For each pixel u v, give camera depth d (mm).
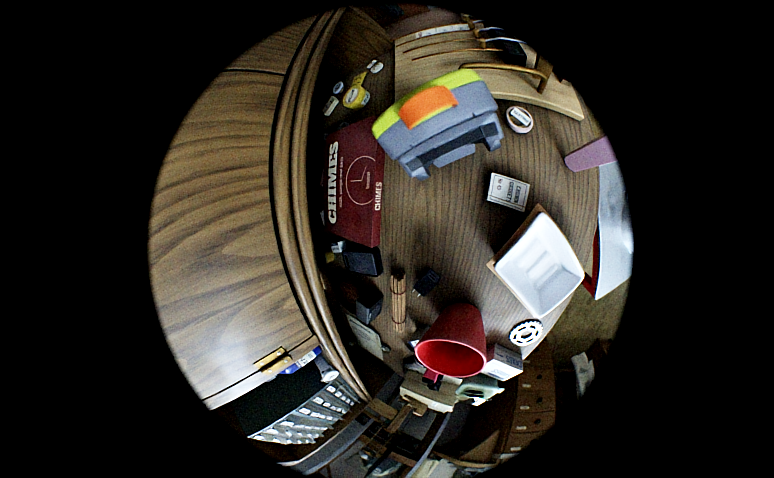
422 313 266
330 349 141
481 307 190
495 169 130
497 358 151
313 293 119
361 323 422
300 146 77
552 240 85
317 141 288
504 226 145
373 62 123
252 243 66
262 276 75
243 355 51
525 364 380
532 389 213
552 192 89
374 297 302
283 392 121
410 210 219
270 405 81
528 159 97
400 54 94
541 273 108
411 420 520
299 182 87
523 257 120
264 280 76
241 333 55
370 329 393
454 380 254
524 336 145
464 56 56
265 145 55
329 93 228
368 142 151
